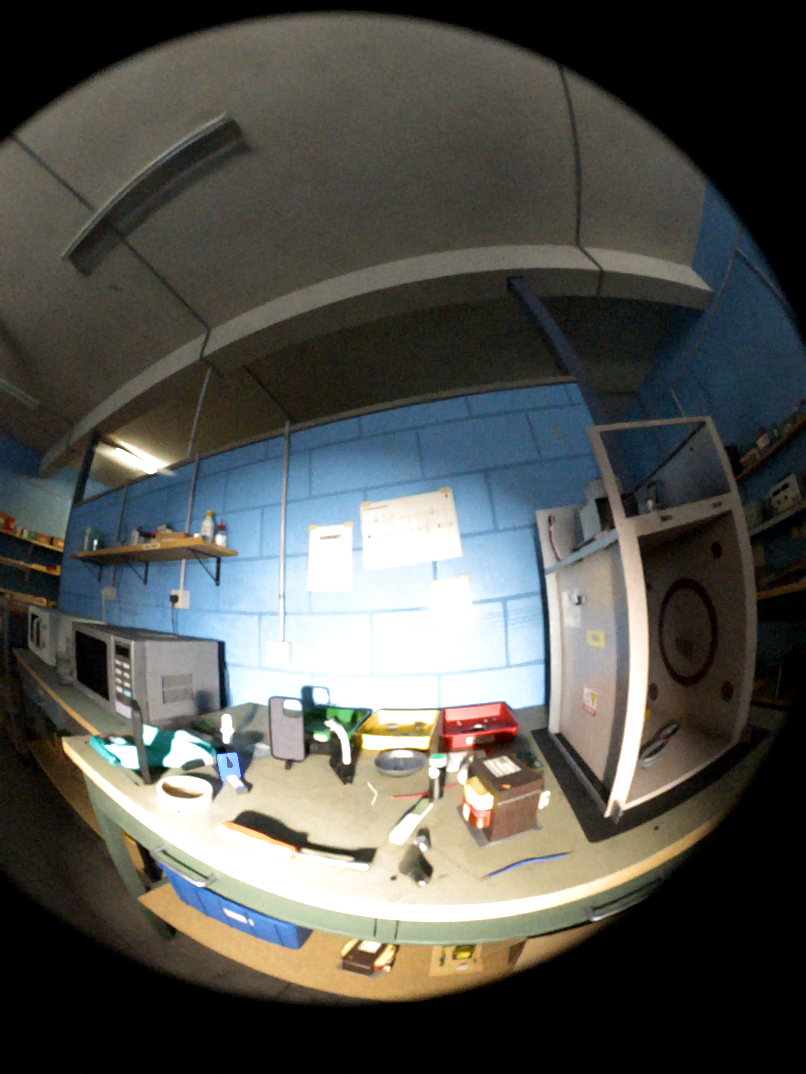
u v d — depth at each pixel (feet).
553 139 1.256
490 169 2.300
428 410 3.435
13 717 2.372
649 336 4.418
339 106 1.561
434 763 1.105
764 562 1.560
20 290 2.956
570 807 0.606
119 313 4.730
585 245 3.047
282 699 1.800
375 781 1.321
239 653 3.343
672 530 0.780
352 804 1.078
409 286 4.161
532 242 3.453
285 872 0.544
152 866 1.054
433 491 3.132
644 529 0.773
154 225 3.114
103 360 5.870
